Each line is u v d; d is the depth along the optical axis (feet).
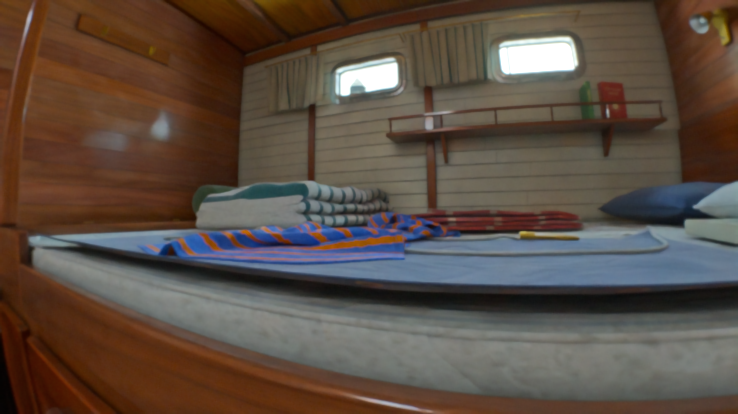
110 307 0.800
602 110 3.778
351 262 0.994
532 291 0.496
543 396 0.430
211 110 5.845
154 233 2.747
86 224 2.467
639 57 3.761
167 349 0.648
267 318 0.651
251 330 0.661
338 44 5.747
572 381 0.417
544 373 0.436
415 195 5.122
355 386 0.485
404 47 5.255
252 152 6.471
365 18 5.513
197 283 0.798
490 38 4.672
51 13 2.845
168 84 4.850
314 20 5.650
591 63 4.079
